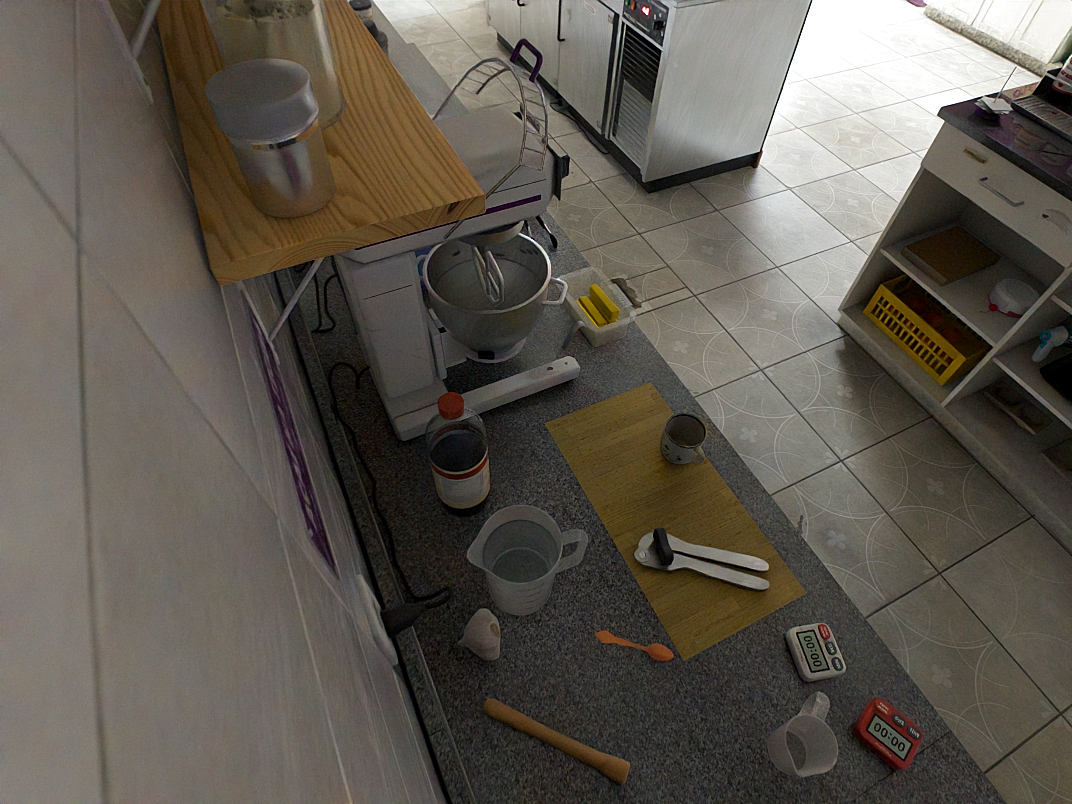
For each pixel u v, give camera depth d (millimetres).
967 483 2088
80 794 99
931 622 1796
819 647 862
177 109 562
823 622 903
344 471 953
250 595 242
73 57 267
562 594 920
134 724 123
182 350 278
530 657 865
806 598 925
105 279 208
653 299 2598
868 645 884
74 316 170
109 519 146
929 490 2068
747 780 778
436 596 858
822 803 764
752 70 2704
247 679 201
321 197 467
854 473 2102
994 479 2100
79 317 176
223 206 474
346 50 640
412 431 1047
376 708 456
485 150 798
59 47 250
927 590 1856
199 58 625
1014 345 1950
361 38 659
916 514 2012
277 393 559
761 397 2294
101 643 123
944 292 2055
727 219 2947
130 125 341
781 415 2245
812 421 2232
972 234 2254
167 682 144
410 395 1083
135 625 139
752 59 2657
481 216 825
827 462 2127
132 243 258
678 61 2496
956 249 2142
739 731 813
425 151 527
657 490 1030
